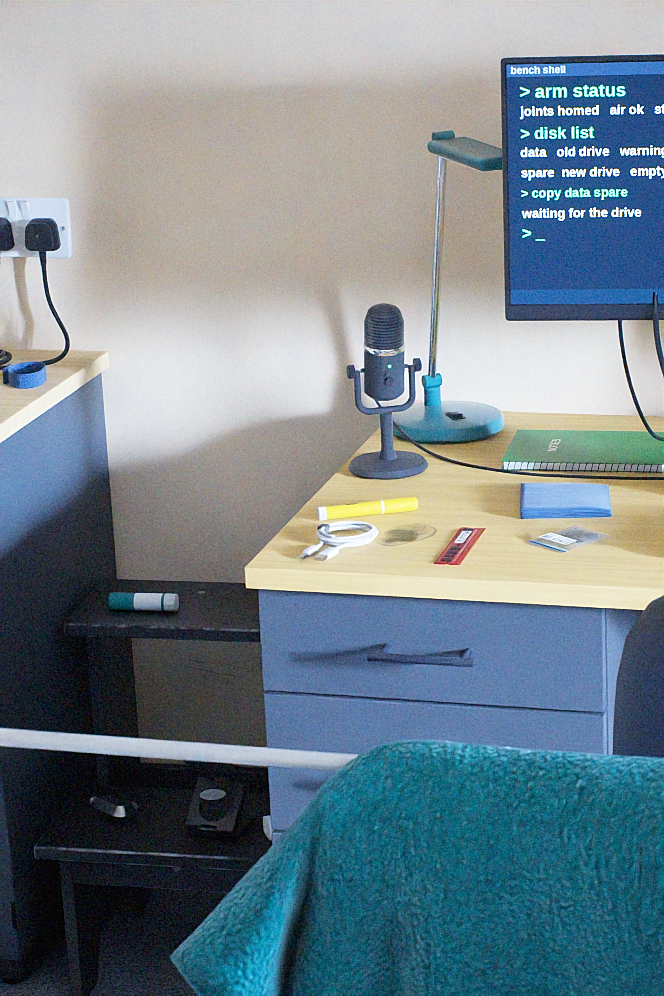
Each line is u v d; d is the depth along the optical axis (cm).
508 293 308.3
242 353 356.7
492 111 336.0
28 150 356.5
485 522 300.5
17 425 331.5
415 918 97.3
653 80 299.4
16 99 354.7
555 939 96.6
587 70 300.3
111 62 349.0
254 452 360.8
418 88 337.9
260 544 364.9
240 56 343.6
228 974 95.9
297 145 345.1
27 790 342.4
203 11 343.1
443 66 336.1
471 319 345.7
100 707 351.5
